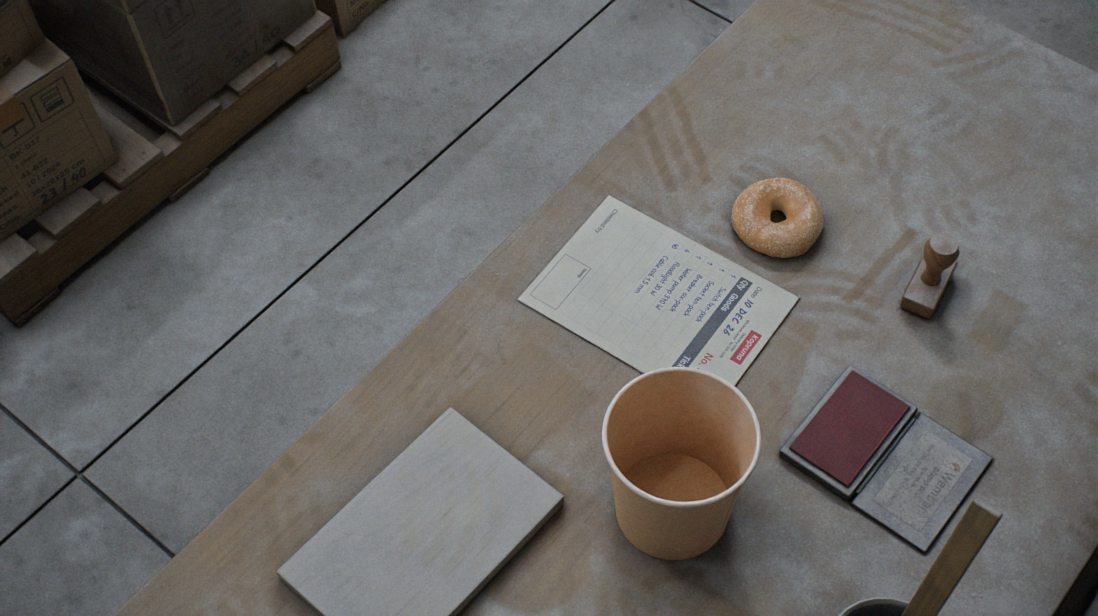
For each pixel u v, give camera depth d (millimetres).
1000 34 1388
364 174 2397
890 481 1101
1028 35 2572
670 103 1340
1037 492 1099
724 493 956
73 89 2088
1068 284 1213
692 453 1106
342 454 1125
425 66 2542
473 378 1165
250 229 2331
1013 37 1386
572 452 1124
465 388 1159
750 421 997
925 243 1158
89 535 2014
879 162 1295
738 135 1315
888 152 1302
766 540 1078
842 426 1119
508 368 1170
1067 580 1057
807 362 1170
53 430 2114
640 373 1166
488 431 1136
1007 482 1104
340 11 2530
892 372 1164
